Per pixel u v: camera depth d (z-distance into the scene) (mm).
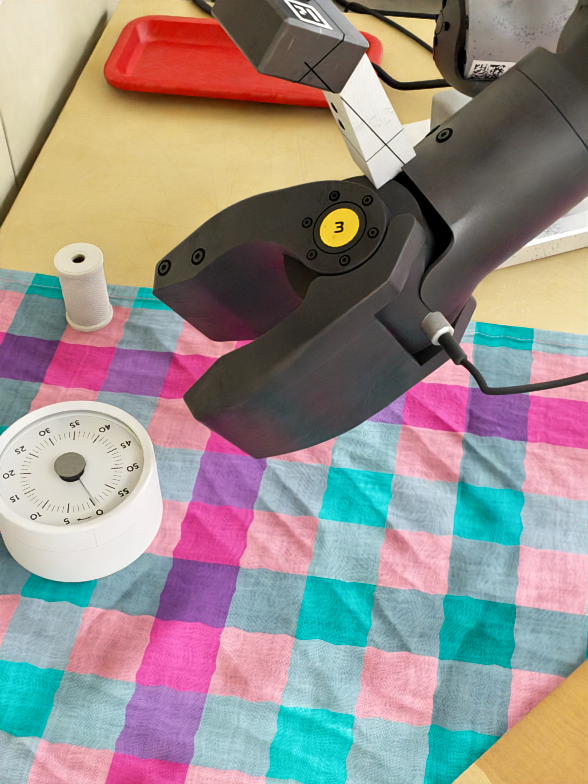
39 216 754
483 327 679
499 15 644
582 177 505
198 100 834
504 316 687
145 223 748
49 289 708
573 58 491
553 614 554
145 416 640
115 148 800
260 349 503
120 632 553
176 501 602
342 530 589
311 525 591
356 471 613
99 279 662
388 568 574
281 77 434
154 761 510
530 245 705
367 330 505
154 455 572
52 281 713
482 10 643
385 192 518
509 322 684
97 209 758
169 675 538
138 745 515
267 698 530
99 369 664
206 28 872
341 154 790
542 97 495
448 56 670
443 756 509
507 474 610
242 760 510
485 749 511
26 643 550
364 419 557
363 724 520
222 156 791
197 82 821
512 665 538
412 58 864
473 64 659
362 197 506
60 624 557
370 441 626
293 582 569
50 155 796
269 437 542
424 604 560
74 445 582
